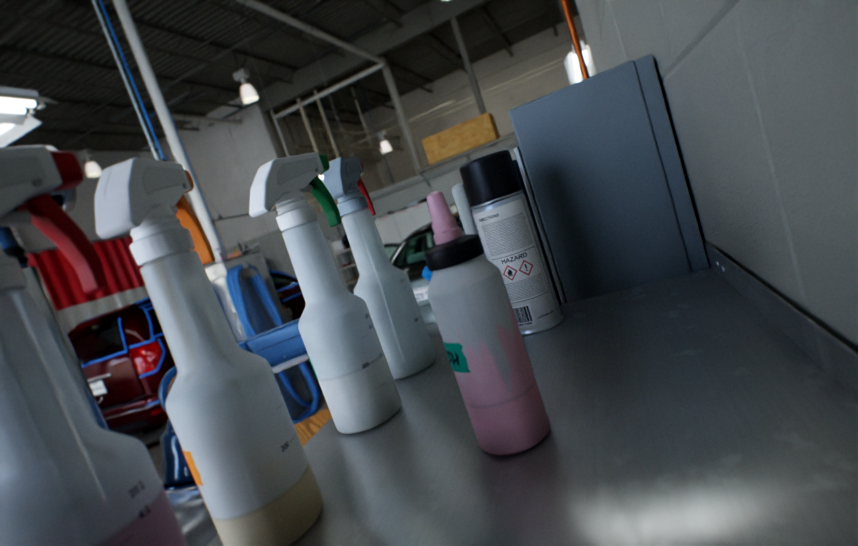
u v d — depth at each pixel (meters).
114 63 9.053
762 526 0.206
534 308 0.554
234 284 4.699
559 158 0.634
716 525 0.215
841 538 0.189
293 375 5.281
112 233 0.275
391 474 0.357
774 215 0.333
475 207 0.557
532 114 0.632
